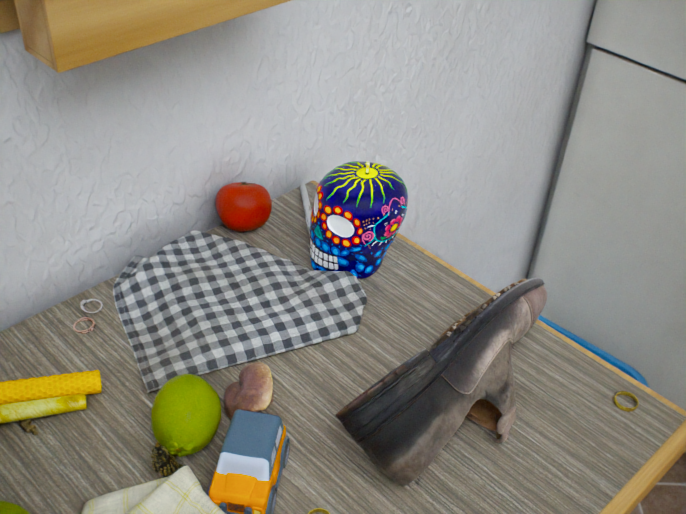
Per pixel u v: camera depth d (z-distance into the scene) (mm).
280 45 899
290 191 1009
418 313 846
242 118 914
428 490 678
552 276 1686
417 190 1261
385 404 643
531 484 687
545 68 1356
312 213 864
